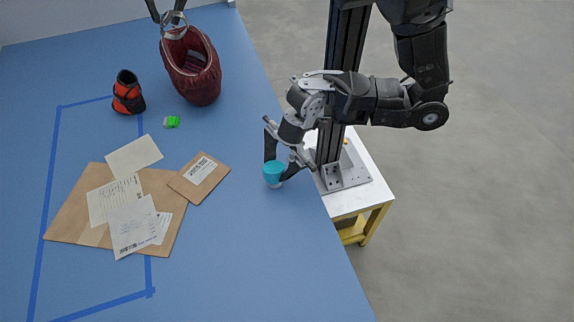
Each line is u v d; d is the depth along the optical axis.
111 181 0.737
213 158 0.763
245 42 1.037
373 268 1.319
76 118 0.872
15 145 0.826
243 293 0.584
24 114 0.891
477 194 1.491
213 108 0.868
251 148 0.780
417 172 1.578
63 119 0.872
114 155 0.789
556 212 1.421
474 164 1.587
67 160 0.788
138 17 1.147
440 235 1.386
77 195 0.722
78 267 0.629
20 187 0.748
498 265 1.301
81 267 0.629
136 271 0.618
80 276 0.618
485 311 1.207
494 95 1.853
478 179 1.537
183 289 0.593
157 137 0.817
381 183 1.016
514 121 1.733
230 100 0.883
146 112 0.872
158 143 0.805
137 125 0.845
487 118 1.756
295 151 0.609
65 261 0.638
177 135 0.817
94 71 0.988
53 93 0.937
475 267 1.301
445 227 1.405
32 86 0.961
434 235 1.387
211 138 0.805
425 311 1.217
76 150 0.805
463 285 1.264
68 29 1.110
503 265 1.300
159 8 1.144
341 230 1.267
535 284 1.254
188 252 0.634
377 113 0.515
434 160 1.614
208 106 0.873
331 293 0.576
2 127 0.866
